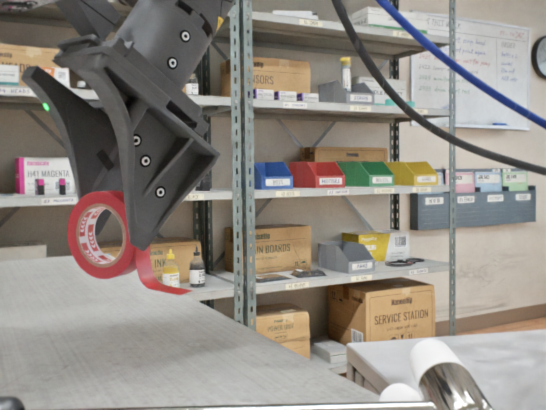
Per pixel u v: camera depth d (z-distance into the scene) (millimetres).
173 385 317
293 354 369
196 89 2233
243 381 322
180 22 385
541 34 3722
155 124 367
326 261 2682
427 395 155
